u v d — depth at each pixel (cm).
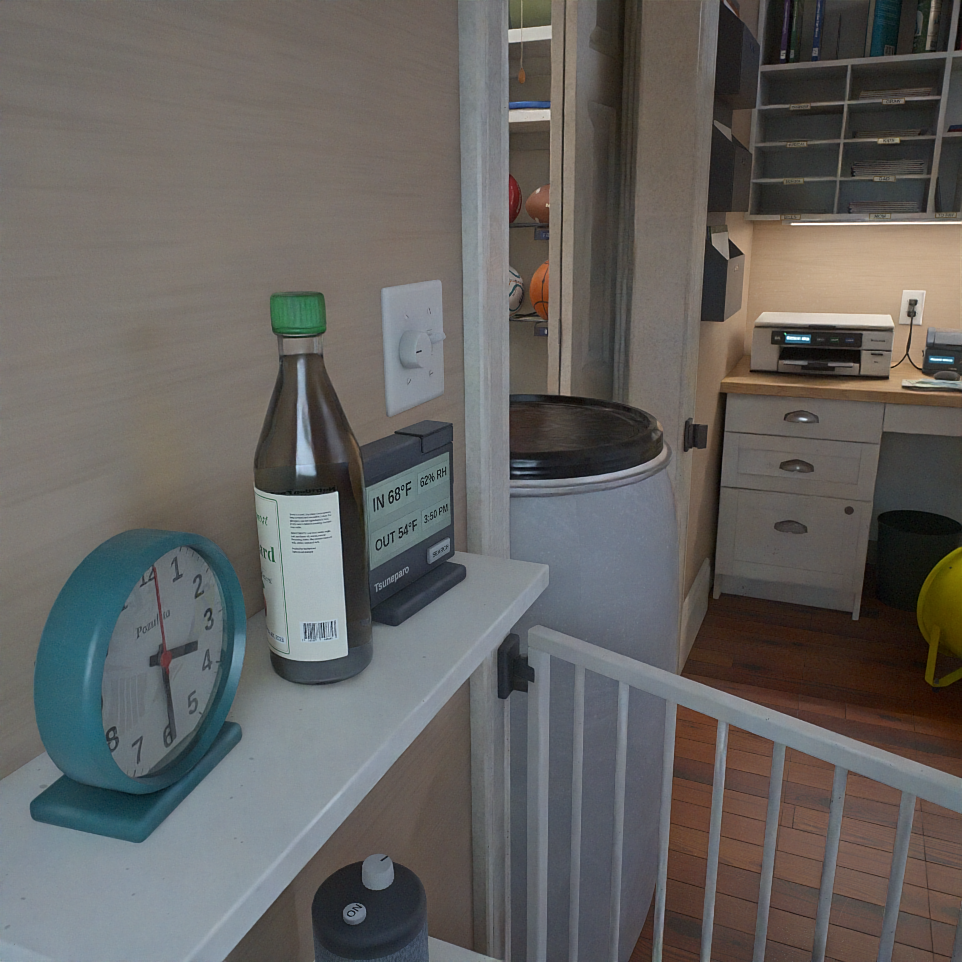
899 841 81.3
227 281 57.2
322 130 65.2
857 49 283.6
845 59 260.8
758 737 219.0
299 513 49.8
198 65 52.8
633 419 139.8
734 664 254.6
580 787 108.1
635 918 143.0
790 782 201.5
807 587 290.6
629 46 213.4
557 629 118.9
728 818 189.8
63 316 45.7
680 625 238.6
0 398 42.8
